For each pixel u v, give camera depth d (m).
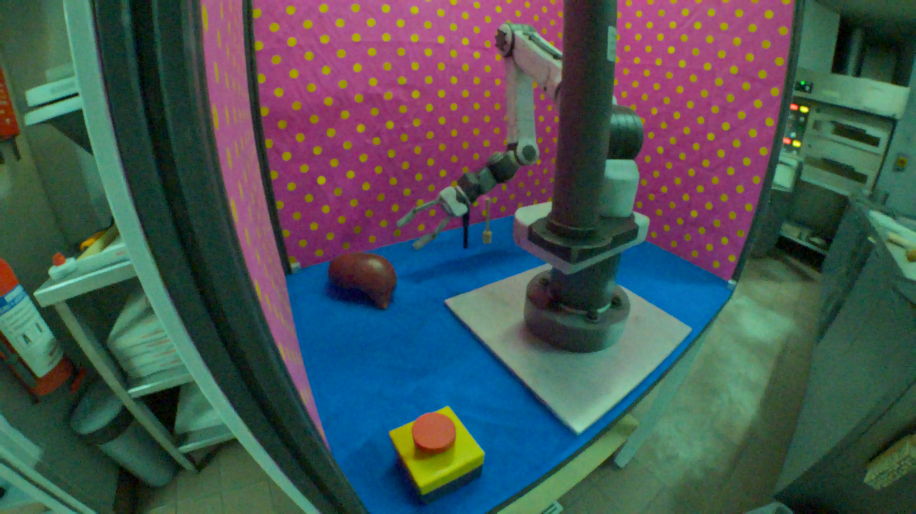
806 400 0.875
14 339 0.381
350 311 0.544
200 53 0.053
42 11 0.424
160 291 0.059
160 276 0.058
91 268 0.492
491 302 0.550
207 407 0.947
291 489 0.110
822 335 1.227
